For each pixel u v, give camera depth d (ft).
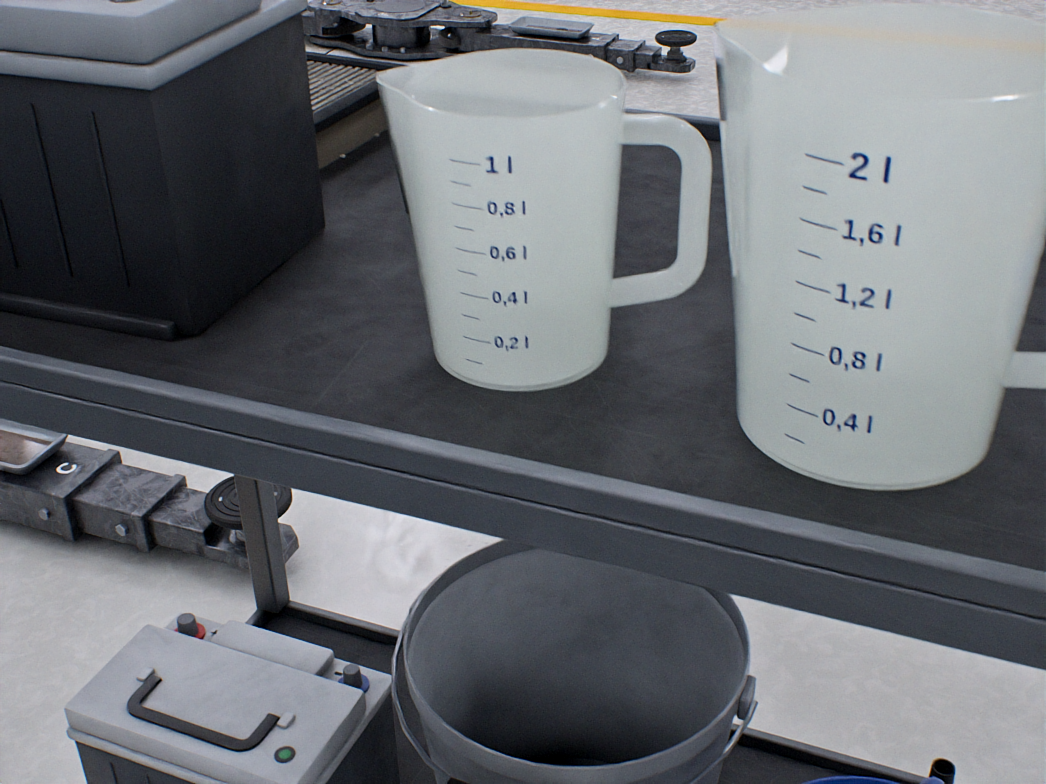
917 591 1.745
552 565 3.865
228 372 2.280
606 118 1.987
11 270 2.463
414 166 2.080
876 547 1.739
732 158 1.912
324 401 2.187
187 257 2.313
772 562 1.813
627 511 1.870
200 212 2.328
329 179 3.064
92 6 2.118
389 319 2.440
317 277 2.605
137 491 6.194
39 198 2.343
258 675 3.718
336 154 3.169
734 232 1.973
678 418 2.113
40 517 6.265
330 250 2.716
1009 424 2.074
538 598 3.907
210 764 3.462
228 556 5.954
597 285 2.147
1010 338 1.840
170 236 2.277
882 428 1.853
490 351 2.163
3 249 2.442
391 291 2.542
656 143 2.055
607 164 2.037
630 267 2.609
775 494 1.924
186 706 3.620
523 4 14.975
